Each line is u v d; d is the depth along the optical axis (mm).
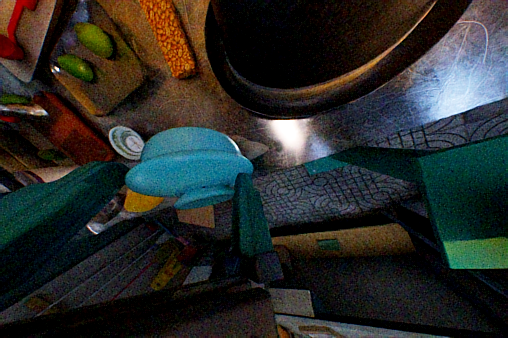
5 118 284
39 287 1101
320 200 1145
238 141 192
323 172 1024
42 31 196
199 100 192
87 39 166
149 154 83
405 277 873
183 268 1884
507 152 146
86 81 214
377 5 65
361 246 1037
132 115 231
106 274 1425
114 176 72
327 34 77
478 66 120
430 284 800
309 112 159
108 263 1478
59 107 242
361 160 492
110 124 252
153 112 219
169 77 187
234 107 186
